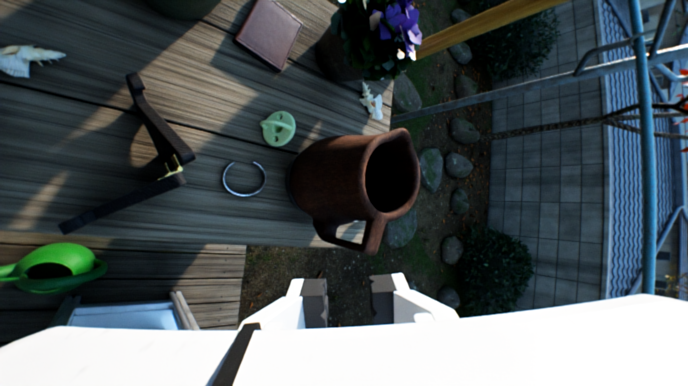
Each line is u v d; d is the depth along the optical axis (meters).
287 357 0.062
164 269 0.974
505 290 2.584
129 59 0.305
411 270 2.431
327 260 1.868
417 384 0.053
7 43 0.233
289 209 0.441
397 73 0.421
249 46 0.388
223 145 0.378
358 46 0.368
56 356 0.060
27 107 0.246
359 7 0.362
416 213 2.411
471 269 2.652
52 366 0.057
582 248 2.589
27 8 0.242
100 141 0.289
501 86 3.502
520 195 3.145
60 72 0.263
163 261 0.973
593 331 0.060
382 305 0.106
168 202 0.334
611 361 0.051
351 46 0.385
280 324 0.086
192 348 0.065
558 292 2.686
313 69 0.473
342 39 0.389
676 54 0.700
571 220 2.704
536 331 0.063
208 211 0.364
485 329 0.066
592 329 0.061
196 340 0.068
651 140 0.647
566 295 2.625
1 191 0.233
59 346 0.064
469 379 0.052
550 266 2.787
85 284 0.820
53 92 0.261
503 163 3.356
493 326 0.067
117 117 0.299
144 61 0.316
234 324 1.141
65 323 0.610
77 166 0.275
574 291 2.578
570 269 2.639
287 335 0.070
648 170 0.644
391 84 0.599
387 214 0.335
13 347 0.062
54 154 0.262
